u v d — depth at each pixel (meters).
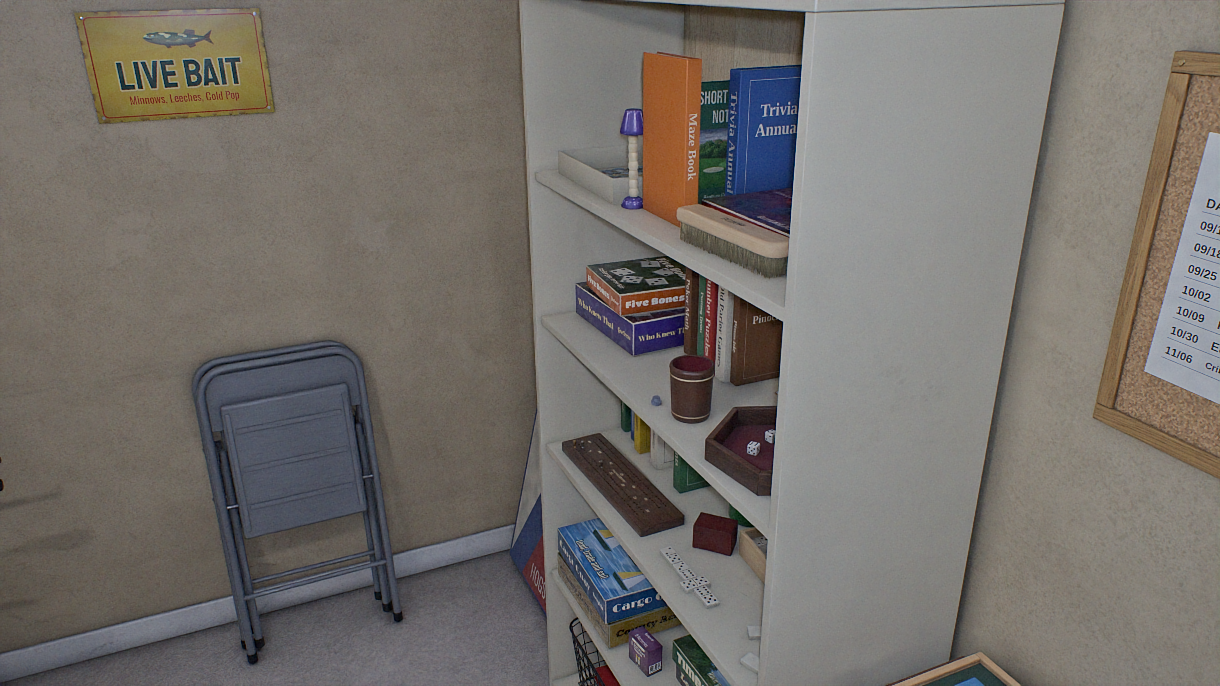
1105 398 1.107
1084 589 1.207
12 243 2.160
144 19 2.106
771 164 1.507
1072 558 1.217
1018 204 1.156
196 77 2.192
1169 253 1.008
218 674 2.535
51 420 2.336
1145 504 1.102
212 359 2.439
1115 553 1.153
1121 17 1.025
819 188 1.017
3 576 2.426
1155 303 1.033
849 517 1.235
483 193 2.599
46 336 2.262
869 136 1.020
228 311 2.422
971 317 1.194
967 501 1.330
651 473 1.979
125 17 2.089
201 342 2.422
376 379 2.666
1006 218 1.156
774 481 1.168
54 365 2.293
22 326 2.232
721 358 1.644
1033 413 1.236
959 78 1.044
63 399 2.330
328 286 2.510
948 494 1.306
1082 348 1.147
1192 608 1.067
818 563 1.242
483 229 2.638
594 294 1.890
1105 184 1.079
